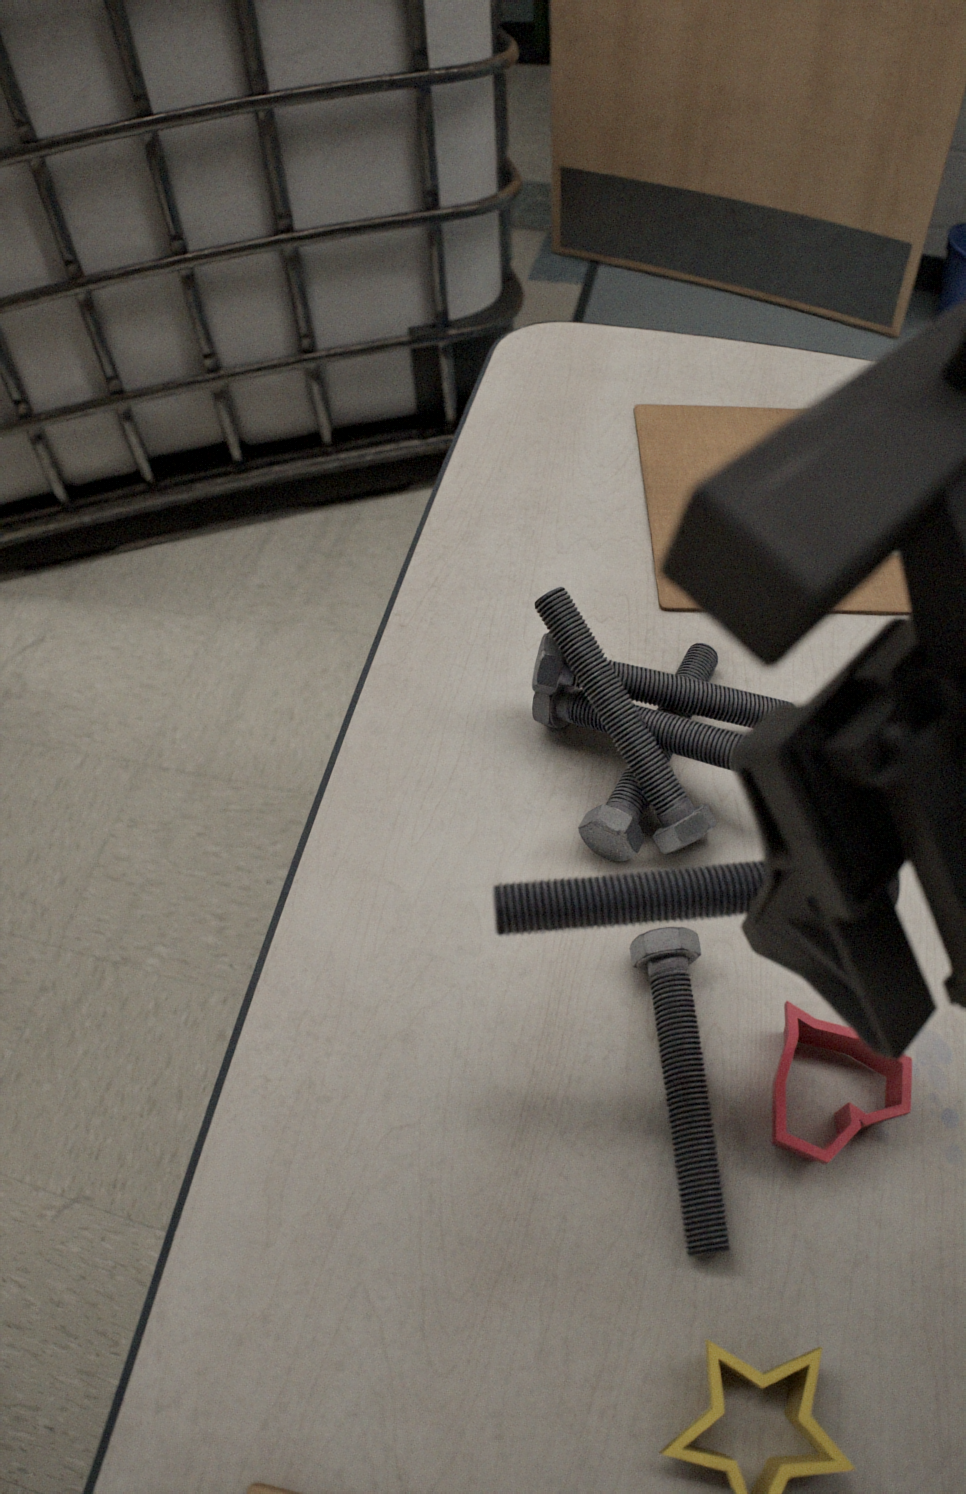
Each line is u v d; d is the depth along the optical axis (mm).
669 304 2074
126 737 1380
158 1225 969
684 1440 285
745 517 152
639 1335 326
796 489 157
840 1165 360
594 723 469
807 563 149
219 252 1216
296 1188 364
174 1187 995
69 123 1038
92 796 1319
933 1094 374
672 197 1970
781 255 1959
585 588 558
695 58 1688
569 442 643
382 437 1589
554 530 589
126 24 948
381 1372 321
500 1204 359
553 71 1844
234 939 1181
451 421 1577
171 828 1283
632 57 1744
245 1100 387
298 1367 322
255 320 1352
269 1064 396
